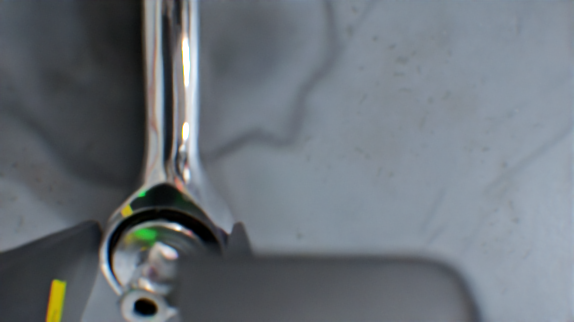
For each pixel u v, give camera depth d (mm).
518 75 146
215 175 157
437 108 149
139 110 149
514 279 172
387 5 138
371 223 164
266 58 144
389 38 142
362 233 165
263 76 146
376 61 144
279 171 157
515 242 167
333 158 155
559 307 177
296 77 146
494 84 147
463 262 169
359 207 161
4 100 148
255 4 138
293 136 152
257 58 144
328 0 138
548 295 175
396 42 142
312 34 141
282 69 145
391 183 158
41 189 158
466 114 150
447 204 161
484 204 161
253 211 162
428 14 139
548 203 161
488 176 158
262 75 145
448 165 156
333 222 163
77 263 125
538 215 163
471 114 150
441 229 165
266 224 163
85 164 155
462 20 140
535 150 154
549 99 148
